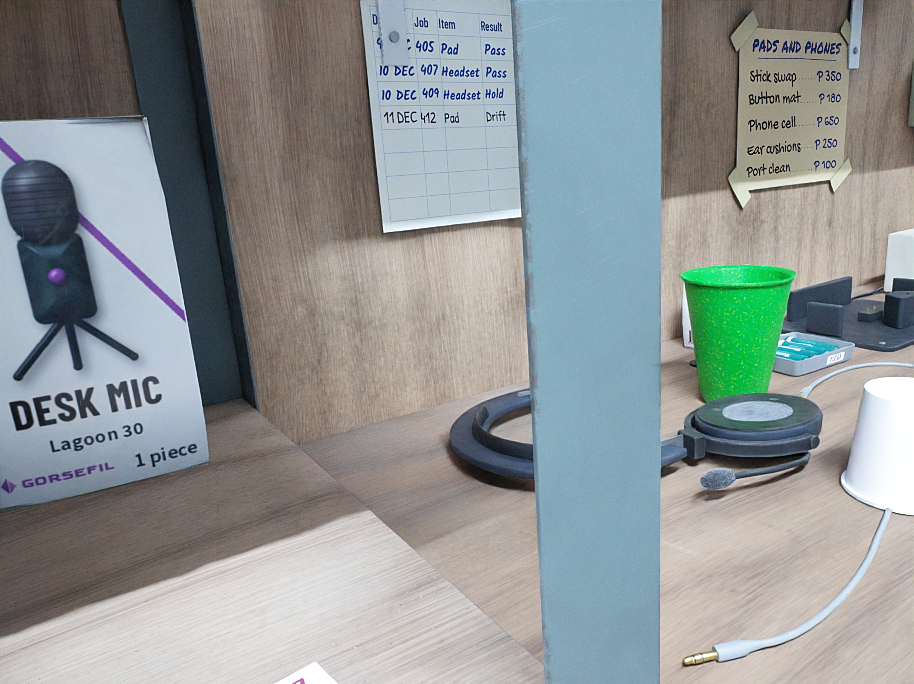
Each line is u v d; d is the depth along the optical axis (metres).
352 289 0.545
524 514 0.410
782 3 0.758
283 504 0.337
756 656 0.284
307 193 0.512
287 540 0.304
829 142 0.845
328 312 0.538
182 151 0.456
